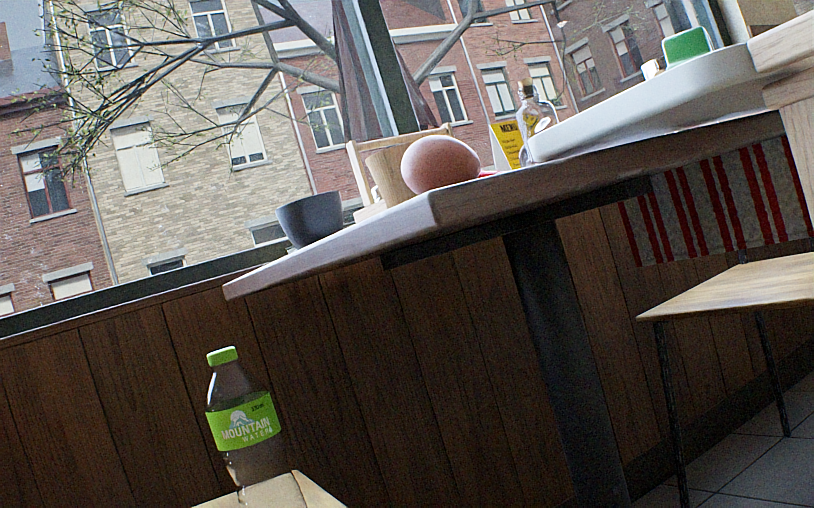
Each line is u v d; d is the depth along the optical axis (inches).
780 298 39.25
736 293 45.31
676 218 44.33
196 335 42.97
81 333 39.62
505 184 19.10
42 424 37.72
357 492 46.46
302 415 45.48
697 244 43.34
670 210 44.60
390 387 48.75
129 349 40.87
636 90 17.47
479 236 34.00
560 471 54.69
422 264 51.31
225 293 41.60
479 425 51.70
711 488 55.03
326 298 47.46
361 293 48.72
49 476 37.42
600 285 59.28
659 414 60.79
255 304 45.07
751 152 37.89
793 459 54.25
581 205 31.26
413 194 36.50
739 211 39.78
